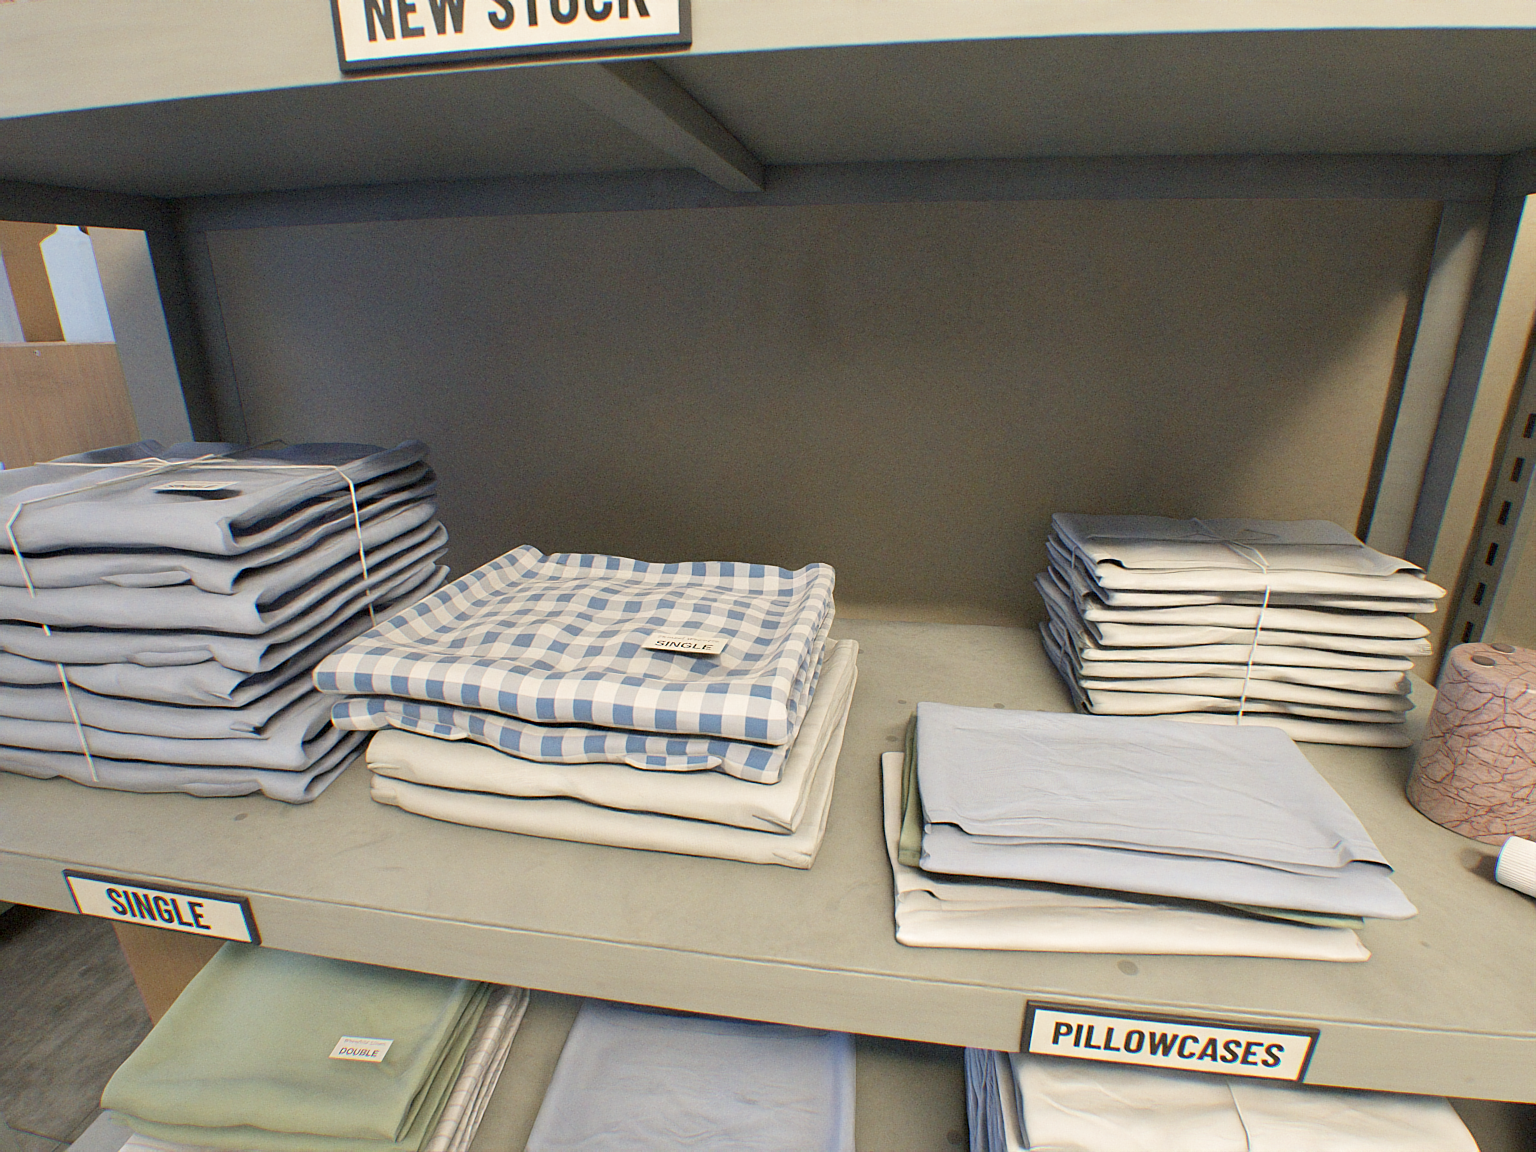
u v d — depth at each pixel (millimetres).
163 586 471
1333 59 362
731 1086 718
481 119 485
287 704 505
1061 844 410
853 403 751
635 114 391
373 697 485
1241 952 378
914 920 399
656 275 740
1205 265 662
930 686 661
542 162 641
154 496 500
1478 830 456
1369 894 364
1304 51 352
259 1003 740
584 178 702
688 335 754
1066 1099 503
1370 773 529
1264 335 672
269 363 835
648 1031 787
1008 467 747
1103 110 474
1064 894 411
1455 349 636
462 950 420
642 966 402
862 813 499
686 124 431
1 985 2014
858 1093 764
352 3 266
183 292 799
